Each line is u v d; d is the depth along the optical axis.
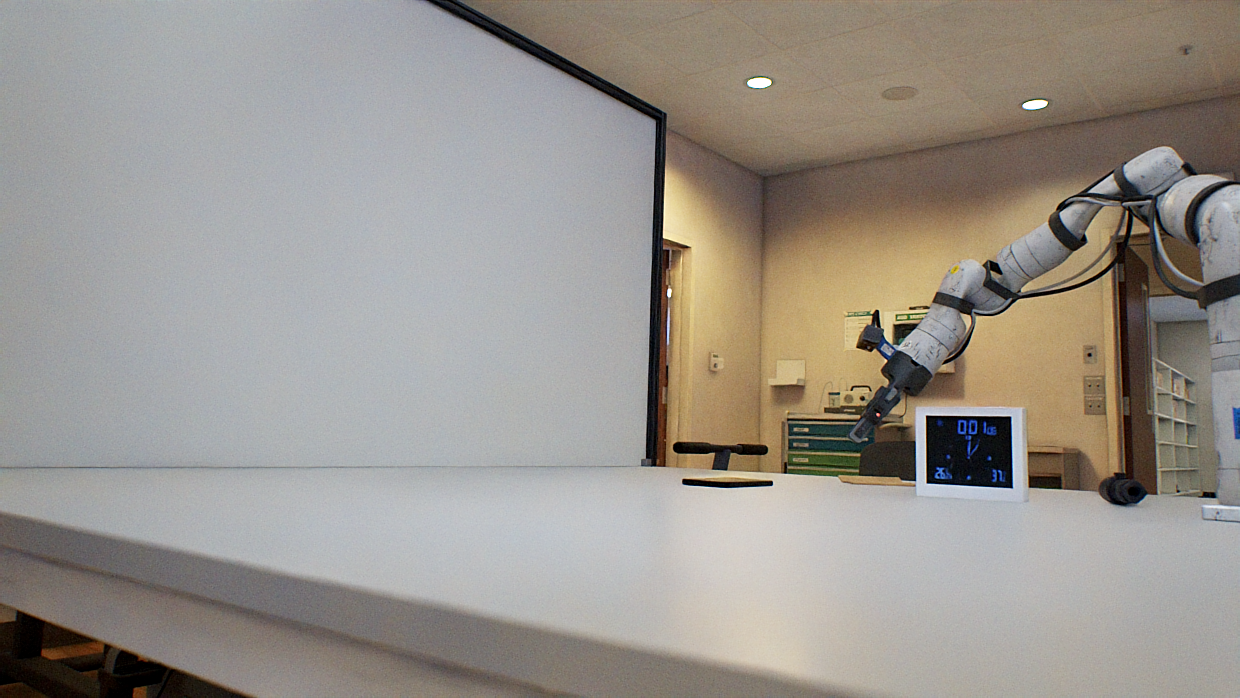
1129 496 1.116
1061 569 0.482
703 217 6.433
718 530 0.631
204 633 0.437
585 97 2.039
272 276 1.398
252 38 1.393
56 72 1.170
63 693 2.269
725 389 6.539
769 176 7.128
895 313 6.158
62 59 1.176
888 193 6.484
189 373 1.287
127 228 1.230
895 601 0.362
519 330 1.829
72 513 0.591
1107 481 1.171
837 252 6.678
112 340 1.207
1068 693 0.231
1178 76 5.003
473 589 0.355
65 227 1.168
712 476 1.643
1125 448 5.498
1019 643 0.290
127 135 1.236
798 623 0.310
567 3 4.415
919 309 6.121
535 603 0.330
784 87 5.356
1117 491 1.134
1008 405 5.791
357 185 1.533
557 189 1.946
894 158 6.488
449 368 1.675
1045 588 0.412
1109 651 0.283
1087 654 0.278
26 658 2.509
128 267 1.228
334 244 1.491
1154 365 9.595
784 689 0.240
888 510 0.899
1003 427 1.155
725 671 0.252
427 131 1.663
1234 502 0.924
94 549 0.498
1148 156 1.330
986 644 0.287
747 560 0.473
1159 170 1.309
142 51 1.258
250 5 1.393
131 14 1.249
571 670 0.285
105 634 0.498
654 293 2.199
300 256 1.439
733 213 6.763
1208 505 0.923
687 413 6.121
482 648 0.309
